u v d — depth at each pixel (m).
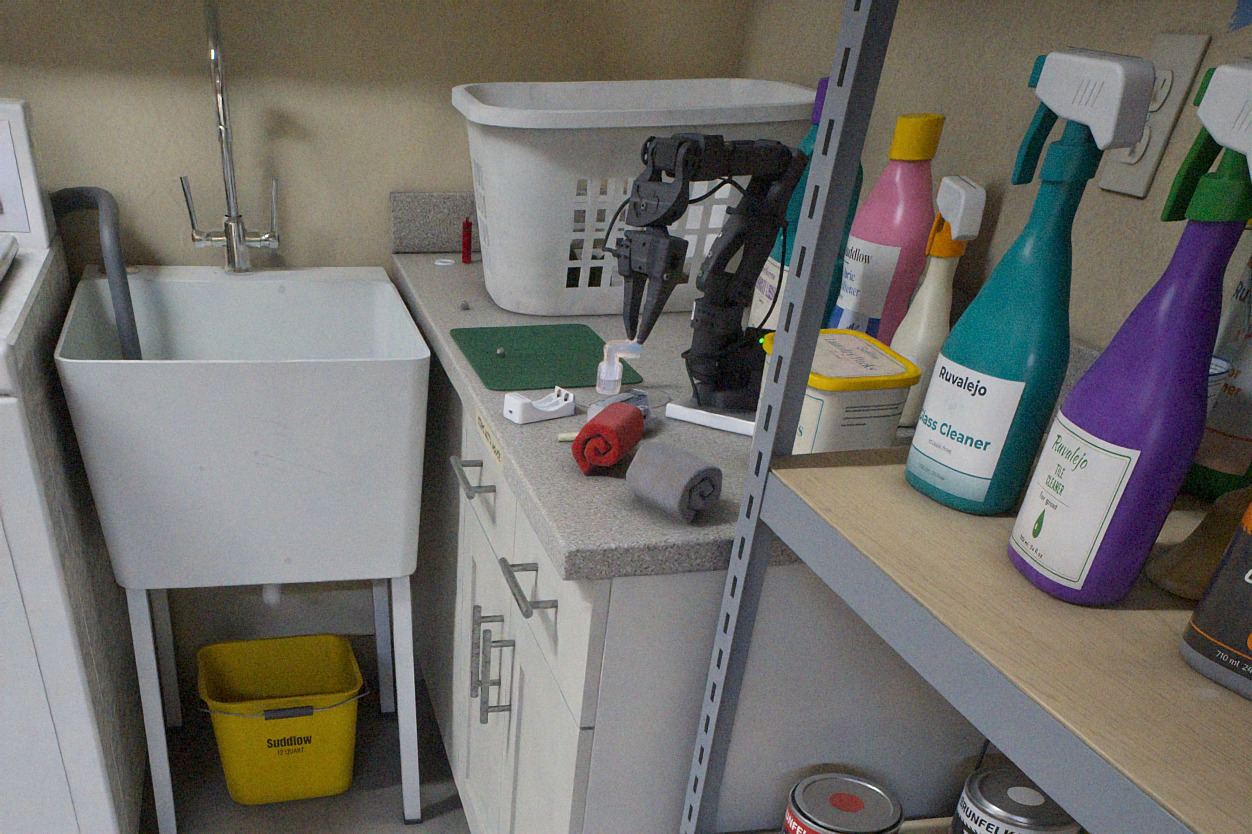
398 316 1.907
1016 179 0.840
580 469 1.225
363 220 2.065
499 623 1.572
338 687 2.318
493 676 1.690
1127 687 0.683
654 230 1.205
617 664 1.156
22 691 1.671
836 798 1.126
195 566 1.779
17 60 1.874
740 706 1.214
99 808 1.815
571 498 1.157
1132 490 0.720
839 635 1.181
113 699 1.925
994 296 0.849
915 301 1.288
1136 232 1.195
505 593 1.515
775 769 1.275
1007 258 0.836
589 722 1.196
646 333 1.252
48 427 1.593
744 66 2.023
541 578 1.308
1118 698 0.673
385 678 2.441
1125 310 1.209
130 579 1.778
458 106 1.703
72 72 1.890
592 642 1.137
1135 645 0.725
